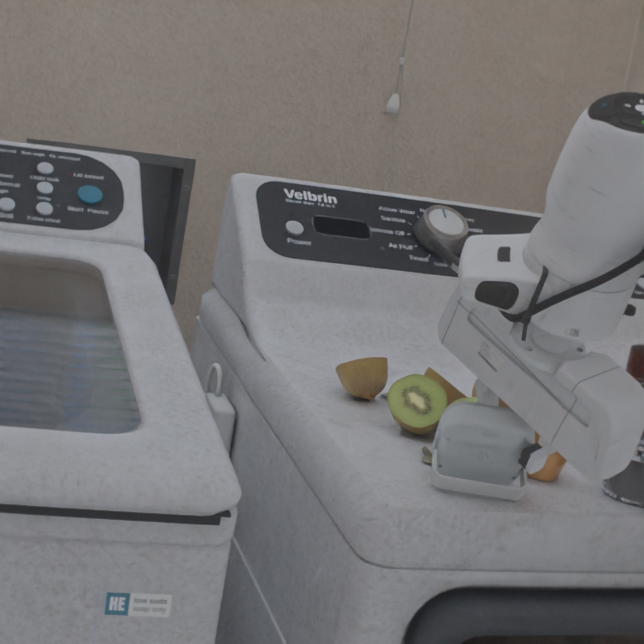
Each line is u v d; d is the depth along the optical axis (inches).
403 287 59.45
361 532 38.96
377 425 46.41
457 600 39.55
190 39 77.95
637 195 33.77
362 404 48.59
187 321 83.02
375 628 39.23
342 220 61.07
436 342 57.82
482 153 85.46
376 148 83.29
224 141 80.36
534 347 38.37
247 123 80.45
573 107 86.38
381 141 83.25
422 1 81.34
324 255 58.99
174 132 79.31
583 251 35.13
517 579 40.21
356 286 58.61
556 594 41.01
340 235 60.30
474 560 39.49
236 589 51.92
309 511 44.01
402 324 58.11
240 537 52.39
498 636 39.00
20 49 75.25
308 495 44.29
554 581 40.64
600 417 36.47
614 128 33.32
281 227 59.44
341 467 42.16
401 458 43.34
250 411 52.73
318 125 81.77
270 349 53.80
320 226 60.28
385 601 39.05
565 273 35.56
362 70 81.54
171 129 79.21
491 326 39.89
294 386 49.32
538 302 36.28
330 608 40.96
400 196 63.87
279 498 47.59
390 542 38.50
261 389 51.28
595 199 34.10
